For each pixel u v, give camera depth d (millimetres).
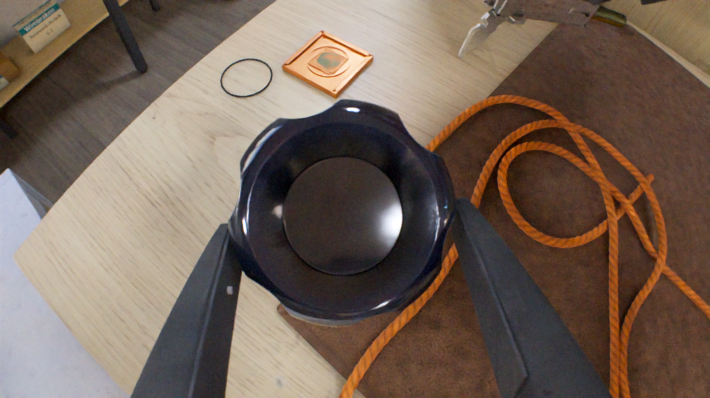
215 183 303
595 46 409
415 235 132
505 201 302
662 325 268
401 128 126
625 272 287
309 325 258
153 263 272
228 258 131
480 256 118
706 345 261
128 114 1403
